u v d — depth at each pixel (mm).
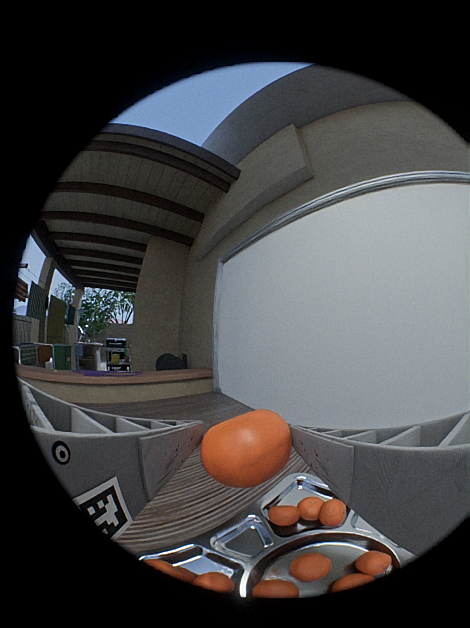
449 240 190
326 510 117
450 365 207
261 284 648
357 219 375
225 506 150
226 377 800
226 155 984
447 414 188
